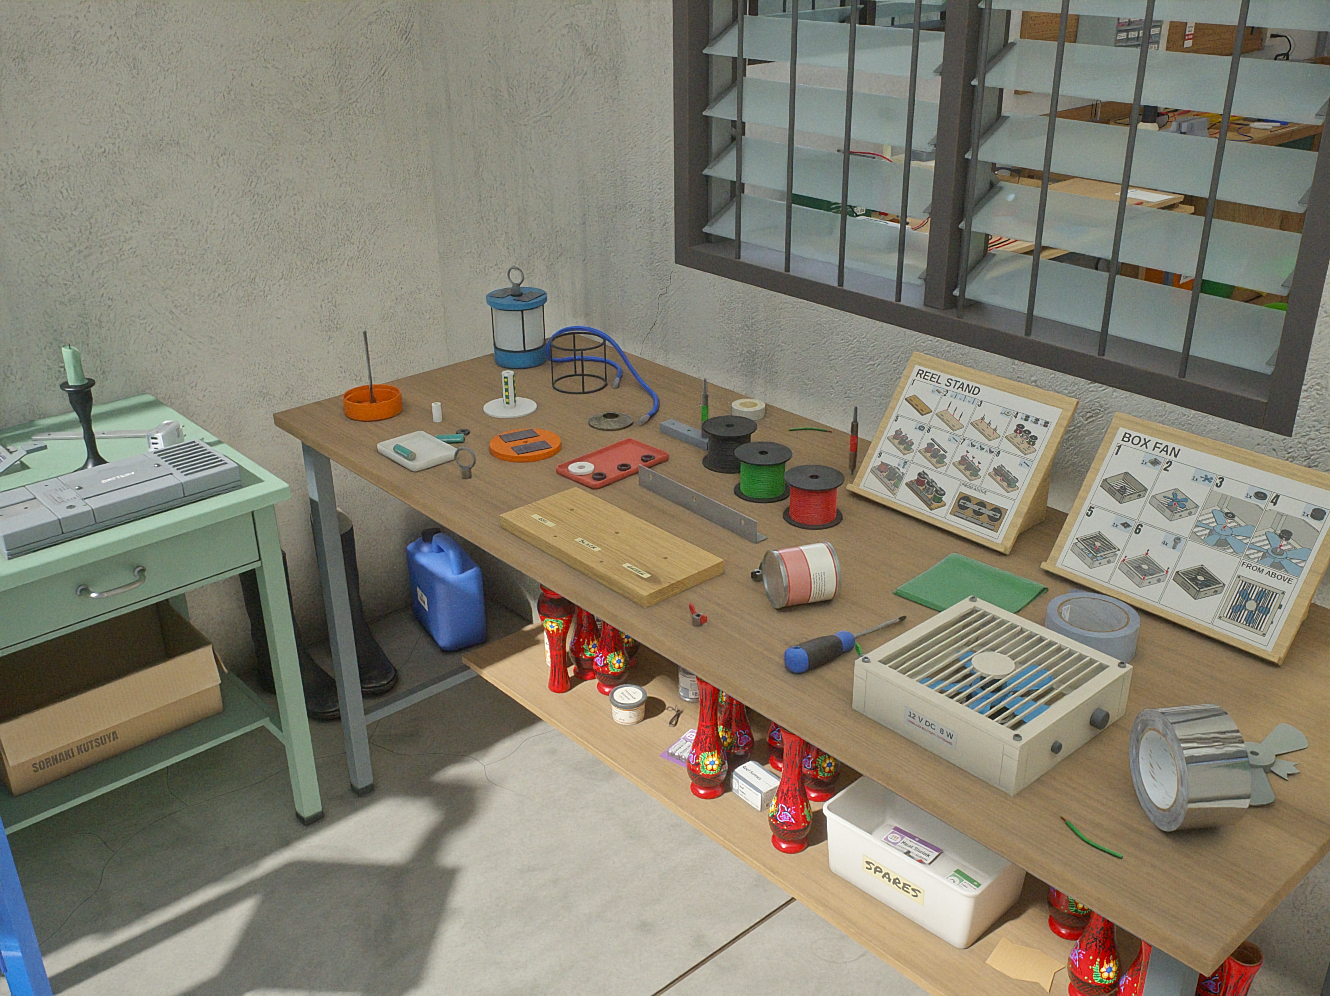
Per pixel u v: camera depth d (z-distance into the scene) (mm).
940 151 1992
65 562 2088
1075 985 1910
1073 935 2039
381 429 2286
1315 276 1609
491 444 2188
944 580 1760
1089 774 1384
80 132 2507
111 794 2722
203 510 2227
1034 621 1670
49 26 2413
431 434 2262
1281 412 1693
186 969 2279
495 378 2515
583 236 2691
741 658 1599
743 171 2362
